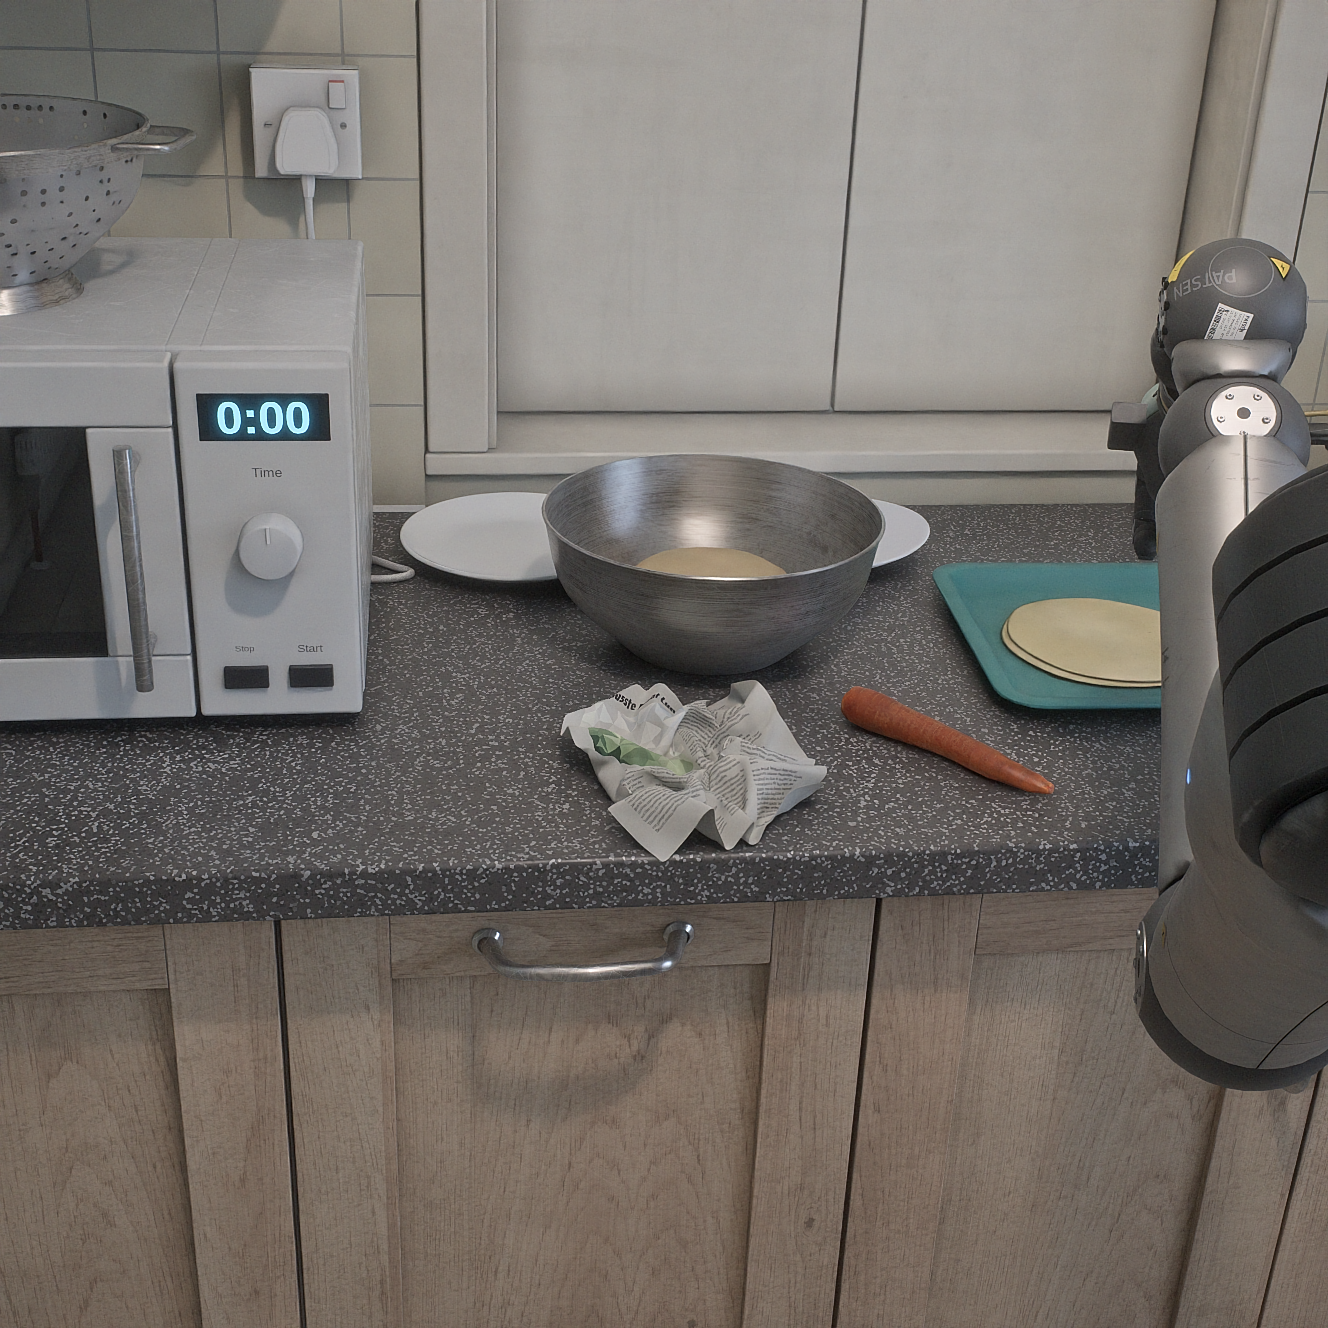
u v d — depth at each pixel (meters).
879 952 1.247
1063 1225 1.391
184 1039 1.207
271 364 1.161
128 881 1.106
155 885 1.110
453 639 1.425
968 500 1.747
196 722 1.285
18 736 1.257
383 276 1.575
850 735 1.305
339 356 1.180
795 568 1.489
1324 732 0.447
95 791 1.194
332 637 1.247
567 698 1.341
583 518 1.470
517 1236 1.328
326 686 1.259
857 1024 1.271
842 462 1.700
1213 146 1.689
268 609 1.233
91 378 1.150
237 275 1.350
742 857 1.155
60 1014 1.196
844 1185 1.335
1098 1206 1.387
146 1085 1.229
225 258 1.395
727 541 1.519
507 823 1.177
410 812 1.185
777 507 1.509
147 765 1.227
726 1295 1.379
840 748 1.287
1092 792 1.244
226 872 1.114
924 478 1.731
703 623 1.300
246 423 1.174
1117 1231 1.400
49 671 1.233
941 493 1.740
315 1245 1.298
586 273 1.704
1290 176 1.633
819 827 1.188
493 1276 1.342
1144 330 1.797
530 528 1.622
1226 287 0.924
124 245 1.421
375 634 1.428
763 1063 1.277
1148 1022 0.801
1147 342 1.803
